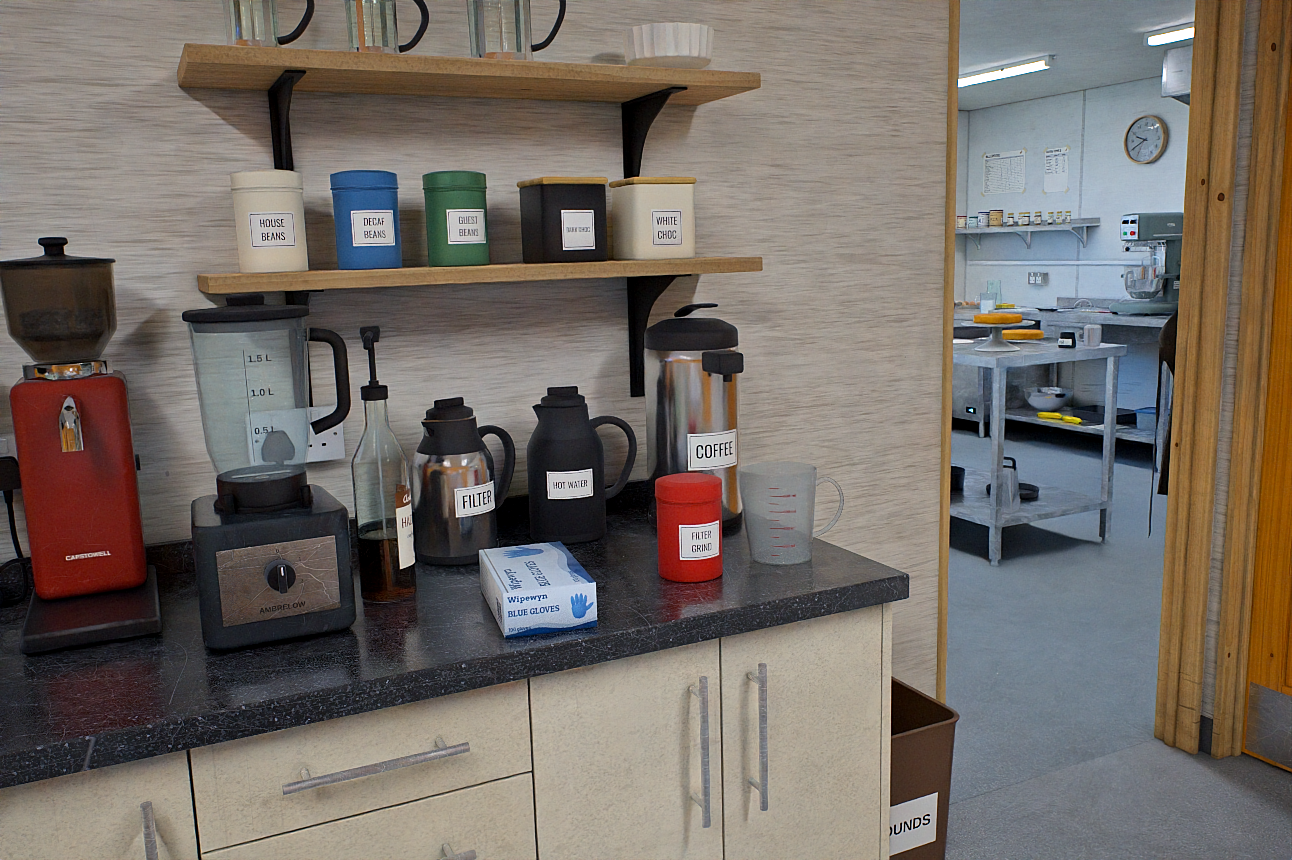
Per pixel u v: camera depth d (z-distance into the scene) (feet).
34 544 4.645
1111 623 12.560
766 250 6.764
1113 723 9.984
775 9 6.549
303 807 4.084
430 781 4.298
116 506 4.757
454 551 5.409
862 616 5.161
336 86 5.293
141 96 5.119
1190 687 9.302
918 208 7.241
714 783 4.916
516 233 6.031
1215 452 8.898
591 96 5.895
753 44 6.517
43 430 4.589
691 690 4.755
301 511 4.391
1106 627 12.437
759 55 6.546
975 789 8.860
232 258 5.398
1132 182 22.565
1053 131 24.313
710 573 5.067
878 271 7.170
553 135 6.044
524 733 4.452
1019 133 25.225
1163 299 21.319
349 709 3.974
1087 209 23.680
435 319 5.897
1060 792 8.776
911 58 7.042
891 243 7.184
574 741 4.562
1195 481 9.054
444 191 5.315
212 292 4.715
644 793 4.756
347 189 5.123
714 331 5.787
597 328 6.331
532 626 4.407
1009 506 15.251
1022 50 18.325
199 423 5.440
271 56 4.683
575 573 4.586
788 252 6.838
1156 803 8.563
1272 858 7.765
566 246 5.570
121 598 4.748
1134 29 16.749
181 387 5.379
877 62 6.930
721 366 5.607
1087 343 15.360
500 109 5.890
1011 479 15.204
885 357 7.298
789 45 6.627
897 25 6.957
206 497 4.705
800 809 5.162
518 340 6.126
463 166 5.845
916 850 6.538
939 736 6.450
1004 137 25.660
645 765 4.737
